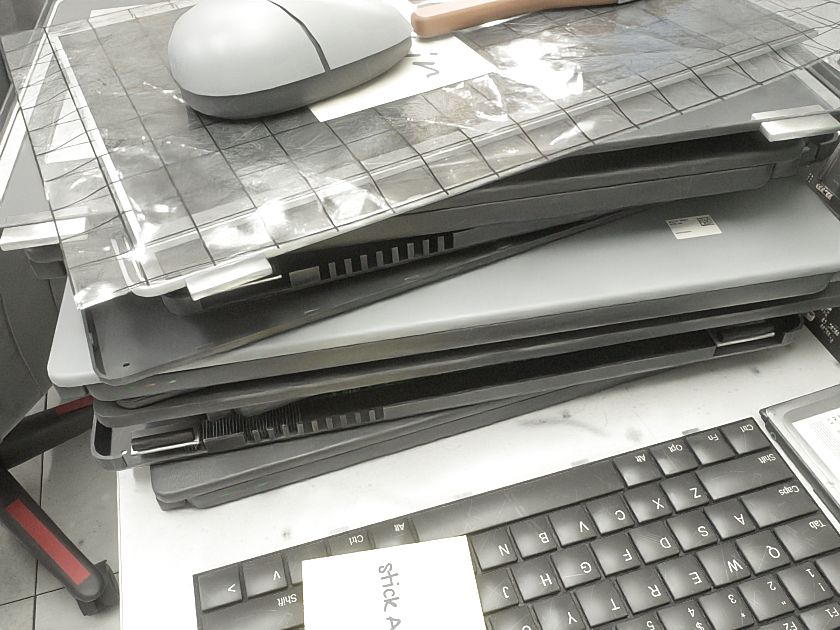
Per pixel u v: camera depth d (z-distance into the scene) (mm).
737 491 378
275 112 324
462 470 397
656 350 416
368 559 359
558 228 374
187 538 376
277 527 378
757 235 369
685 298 353
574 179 328
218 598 350
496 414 408
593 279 352
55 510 1257
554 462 398
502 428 414
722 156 334
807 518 367
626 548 359
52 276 322
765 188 395
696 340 420
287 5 312
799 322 414
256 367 337
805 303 377
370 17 327
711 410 417
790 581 346
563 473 389
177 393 347
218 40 304
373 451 396
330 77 324
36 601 1152
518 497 380
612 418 416
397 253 341
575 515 372
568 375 393
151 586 359
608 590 346
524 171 331
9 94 363
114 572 1179
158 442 370
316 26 313
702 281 349
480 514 374
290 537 374
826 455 384
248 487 383
